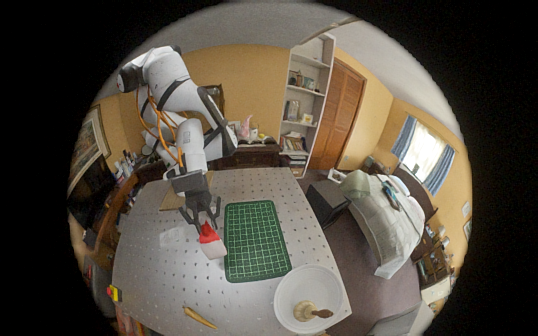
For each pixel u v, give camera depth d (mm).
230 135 311
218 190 591
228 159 1085
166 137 289
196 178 196
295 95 1182
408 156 1138
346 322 562
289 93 1153
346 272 995
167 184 586
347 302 257
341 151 2103
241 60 578
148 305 134
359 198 1198
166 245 340
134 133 652
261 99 1011
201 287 274
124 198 578
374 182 1300
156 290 199
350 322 548
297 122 1330
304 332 182
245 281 317
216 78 684
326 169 2447
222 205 526
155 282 222
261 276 336
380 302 607
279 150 1093
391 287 701
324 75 834
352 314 616
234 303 260
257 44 427
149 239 329
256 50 497
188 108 181
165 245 339
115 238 471
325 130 1710
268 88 914
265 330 203
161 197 506
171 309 175
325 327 185
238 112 1079
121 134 470
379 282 818
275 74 781
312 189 1219
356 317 573
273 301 261
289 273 328
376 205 966
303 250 415
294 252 408
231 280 312
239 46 415
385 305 542
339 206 1041
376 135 1789
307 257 396
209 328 175
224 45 357
